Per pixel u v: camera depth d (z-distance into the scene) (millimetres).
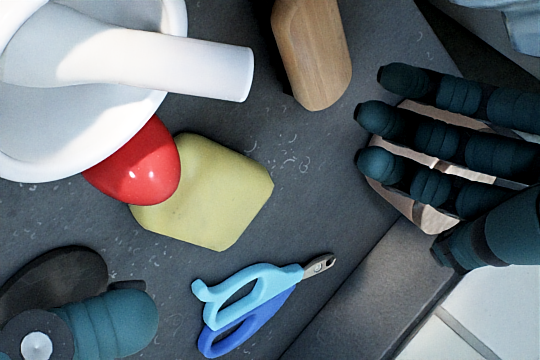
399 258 812
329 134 678
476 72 848
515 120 390
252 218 621
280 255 730
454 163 407
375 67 667
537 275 780
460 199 397
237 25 551
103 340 208
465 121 696
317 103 595
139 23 449
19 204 520
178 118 564
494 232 351
